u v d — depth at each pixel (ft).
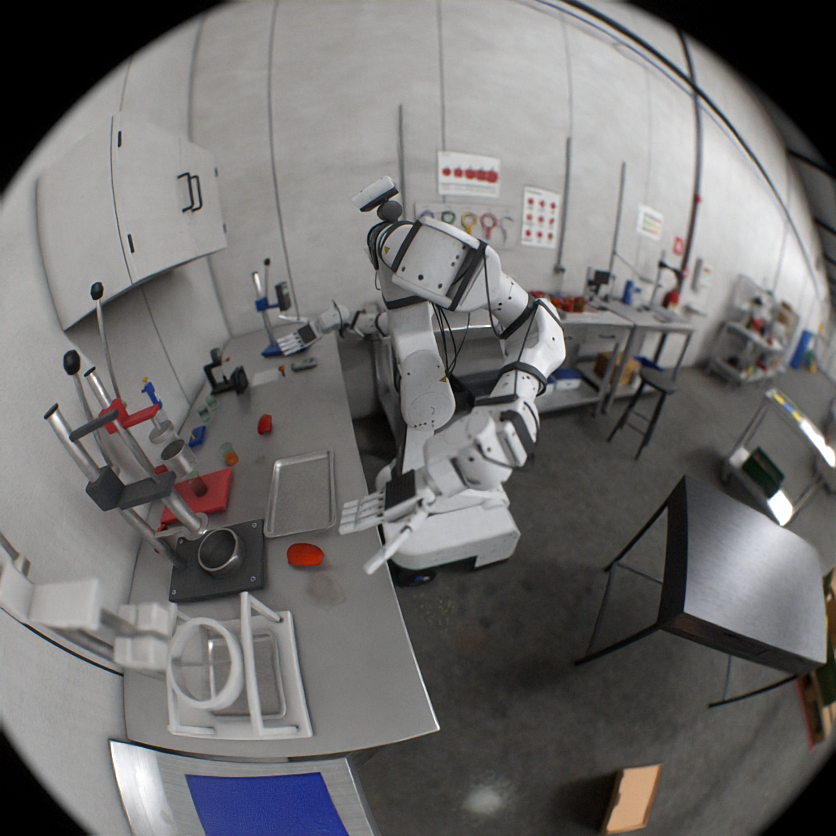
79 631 0.555
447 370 2.545
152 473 1.149
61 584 0.427
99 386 1.223
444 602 4.390
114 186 0.594
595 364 8.132
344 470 2.445
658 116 2.657
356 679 1.347
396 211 1.670
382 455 6.717
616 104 2.705
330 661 1.411
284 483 2.339
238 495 2.260
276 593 1.689
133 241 1.004
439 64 2.185
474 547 3.955
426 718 1.199
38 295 0.603
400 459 3.543
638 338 8.728
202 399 3.447
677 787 1.510
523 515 5.496
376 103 2.760
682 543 2.285
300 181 3.579
